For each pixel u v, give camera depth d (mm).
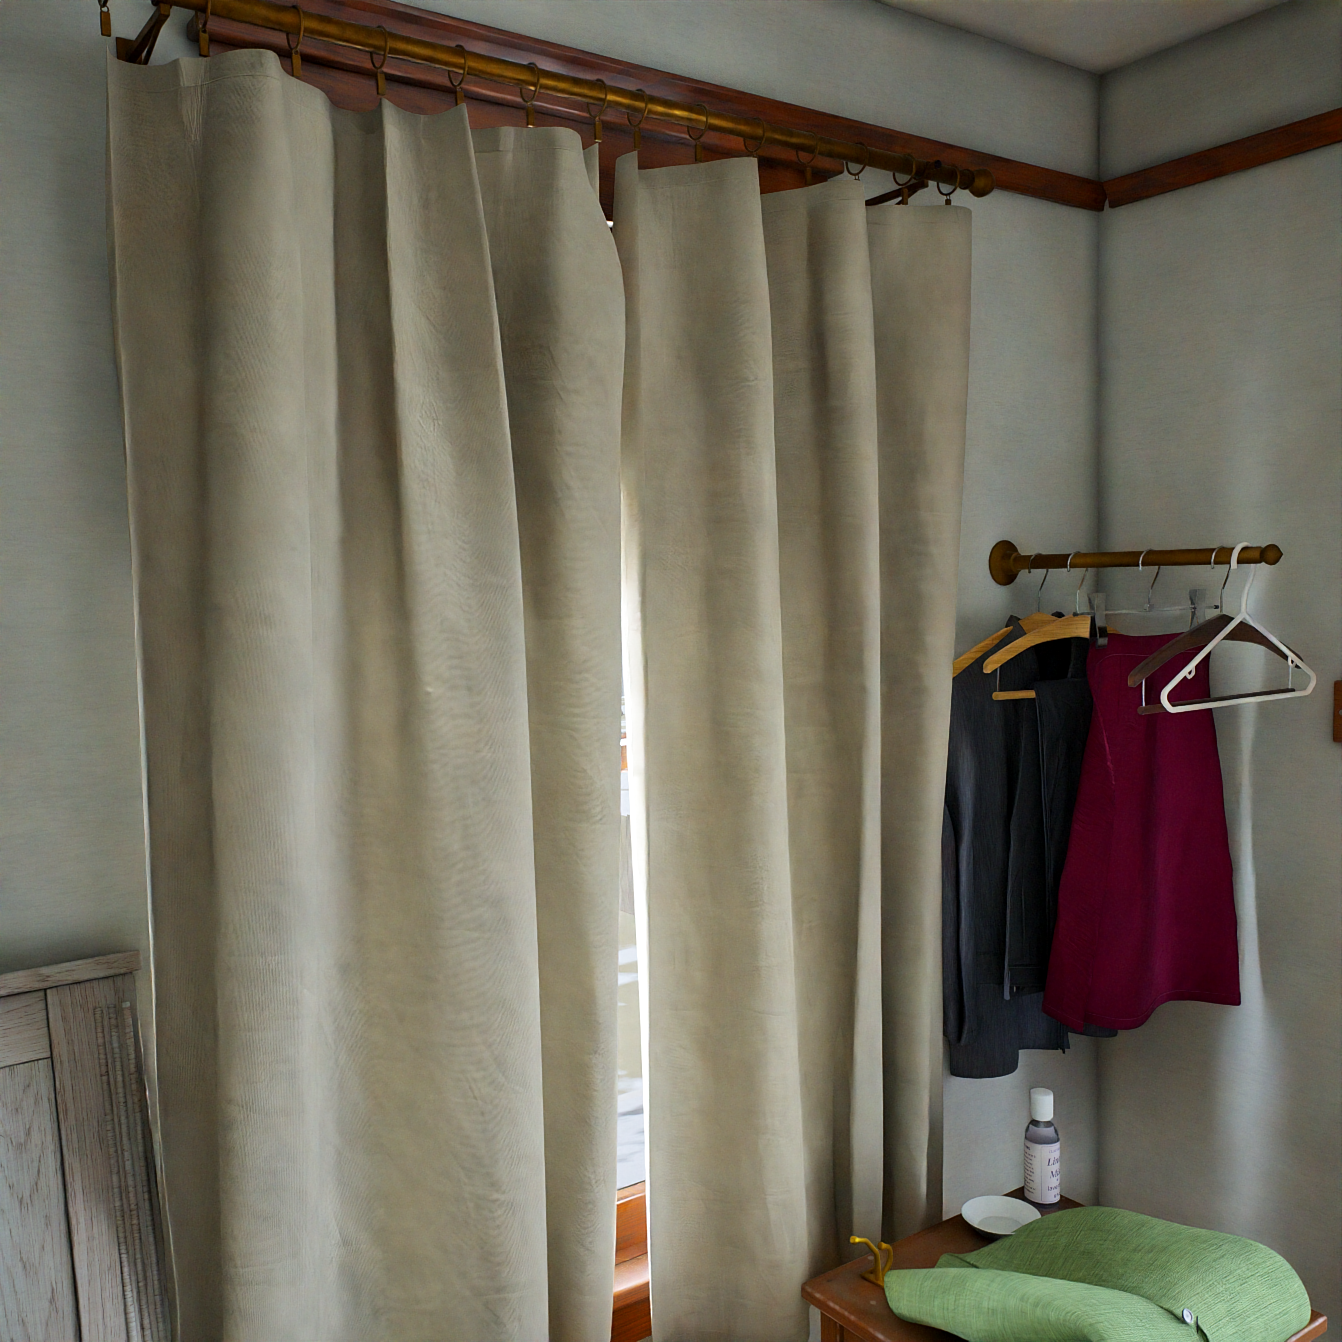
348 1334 1524
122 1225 1327
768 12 1907
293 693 1337
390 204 1429
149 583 1354
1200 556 1947
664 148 1786
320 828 1453
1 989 1311
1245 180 2144
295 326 1323
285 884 1341
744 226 1650
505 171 1528
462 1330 1520
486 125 1629
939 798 1917
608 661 1570
